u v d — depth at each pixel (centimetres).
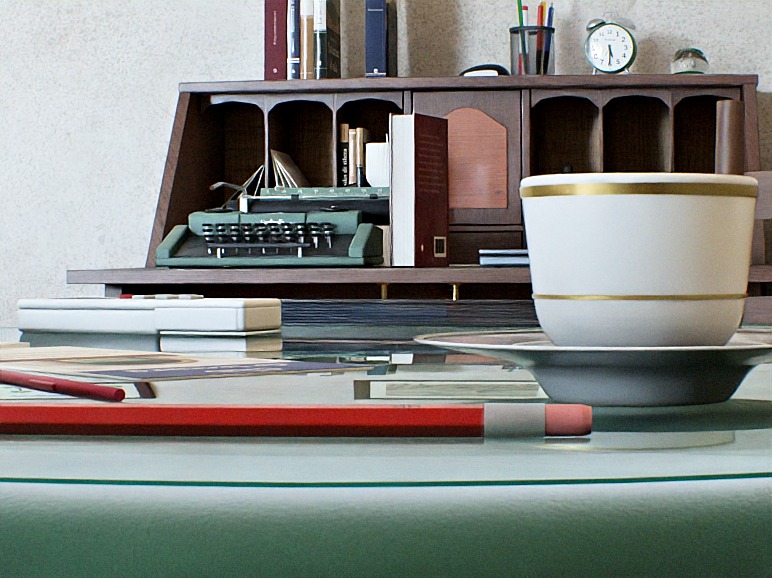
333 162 317.5
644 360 44.7
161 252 257.8
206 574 28.9
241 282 251.0
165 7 344.9
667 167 327.7
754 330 53.8
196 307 95.7
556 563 29.2
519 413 38.7
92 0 347.1
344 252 258.7
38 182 349.3
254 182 325.5
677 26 330.2
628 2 331.5
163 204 301.6
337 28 328.7
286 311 110.2
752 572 29.7
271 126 322.0
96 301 98.1
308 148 337.8
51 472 35.8
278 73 318.3
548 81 307.3
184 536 29.2
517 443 43.9
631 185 46.1
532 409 38.8
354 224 267.7
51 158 348.8
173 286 292.4
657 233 46.2
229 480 33.9
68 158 348.3
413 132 251.9
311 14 317.8
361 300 108.8
